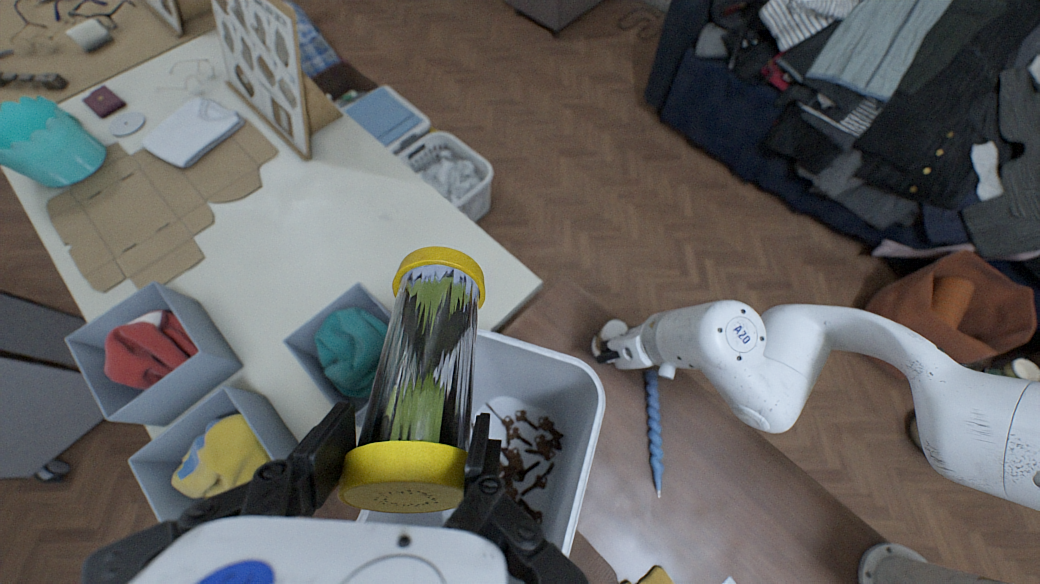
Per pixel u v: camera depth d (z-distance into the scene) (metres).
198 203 0.915
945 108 1.254
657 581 0.583
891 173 1.356
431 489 0.174
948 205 1.289
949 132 1.268
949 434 0.258
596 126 2.040
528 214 1.808
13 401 1.115
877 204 1.471
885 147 1.319
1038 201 1.200
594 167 1.922
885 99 1.301
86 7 1.271
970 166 1.261
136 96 1.083
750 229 1.752
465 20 2.452
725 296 1.614
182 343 0.706
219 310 0.800
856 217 1.563
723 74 1.578
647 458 0.667
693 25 1.569
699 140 1.843
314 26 2.005
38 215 0.912
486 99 2.142
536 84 2.187
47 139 0.865
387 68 2.267
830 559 0.602
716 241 1.728
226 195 0.924
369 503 0.188
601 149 1.971
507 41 2.355
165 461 0.637
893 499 1.291
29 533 1.291
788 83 1.478
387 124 1.729
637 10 2.466
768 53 1.540
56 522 1.303
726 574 0.596
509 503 0.145
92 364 0.671
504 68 2.250
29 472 1.272
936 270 1.411
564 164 1.933
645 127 2.031
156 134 0.986
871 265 1.664
